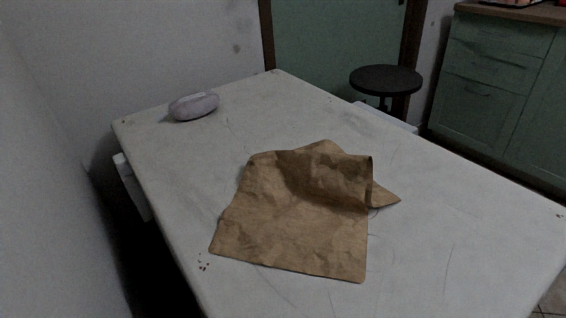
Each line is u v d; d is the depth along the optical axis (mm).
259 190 611
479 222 543
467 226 537
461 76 1823
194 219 586
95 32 867
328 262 487
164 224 583
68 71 872
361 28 1584
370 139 767
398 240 522
